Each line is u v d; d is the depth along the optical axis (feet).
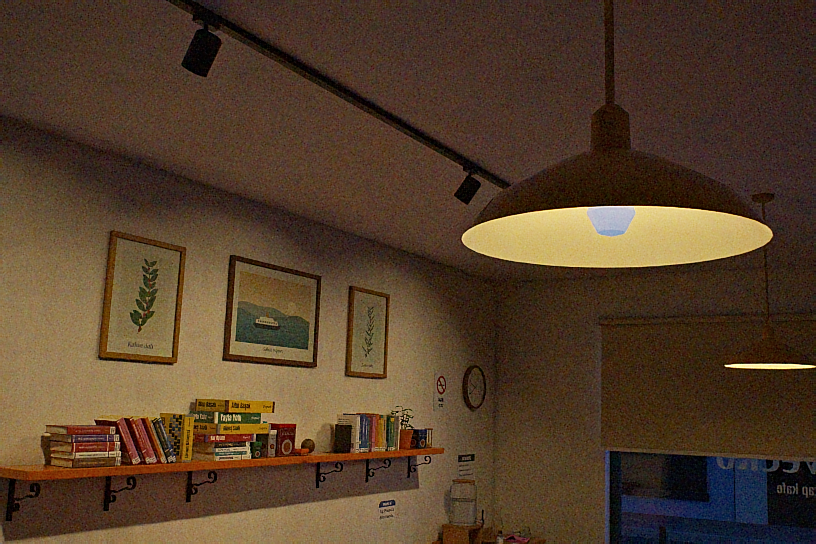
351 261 15.865
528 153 10.482
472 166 10.965
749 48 7.199
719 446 17.809
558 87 8.274
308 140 10.273
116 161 11.185
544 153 10.457
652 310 19.217
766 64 7.515
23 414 9.776
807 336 17.240
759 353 11.292
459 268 19.577
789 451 17.051
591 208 3.326
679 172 2.906
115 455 10.109
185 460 11.077
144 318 11.409
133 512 11.087
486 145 10.222
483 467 20.224
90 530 10.482
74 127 10.052
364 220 14.731
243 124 9.748
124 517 10.954
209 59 6.813
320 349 14.870
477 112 9.075
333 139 10.200
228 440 11.781
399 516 16.818
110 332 10.901
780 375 17.393
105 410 10.800
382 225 15.097
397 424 15.756
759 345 11.502
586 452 19.508
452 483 18.823
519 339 20.902
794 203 12.437
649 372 18.889
